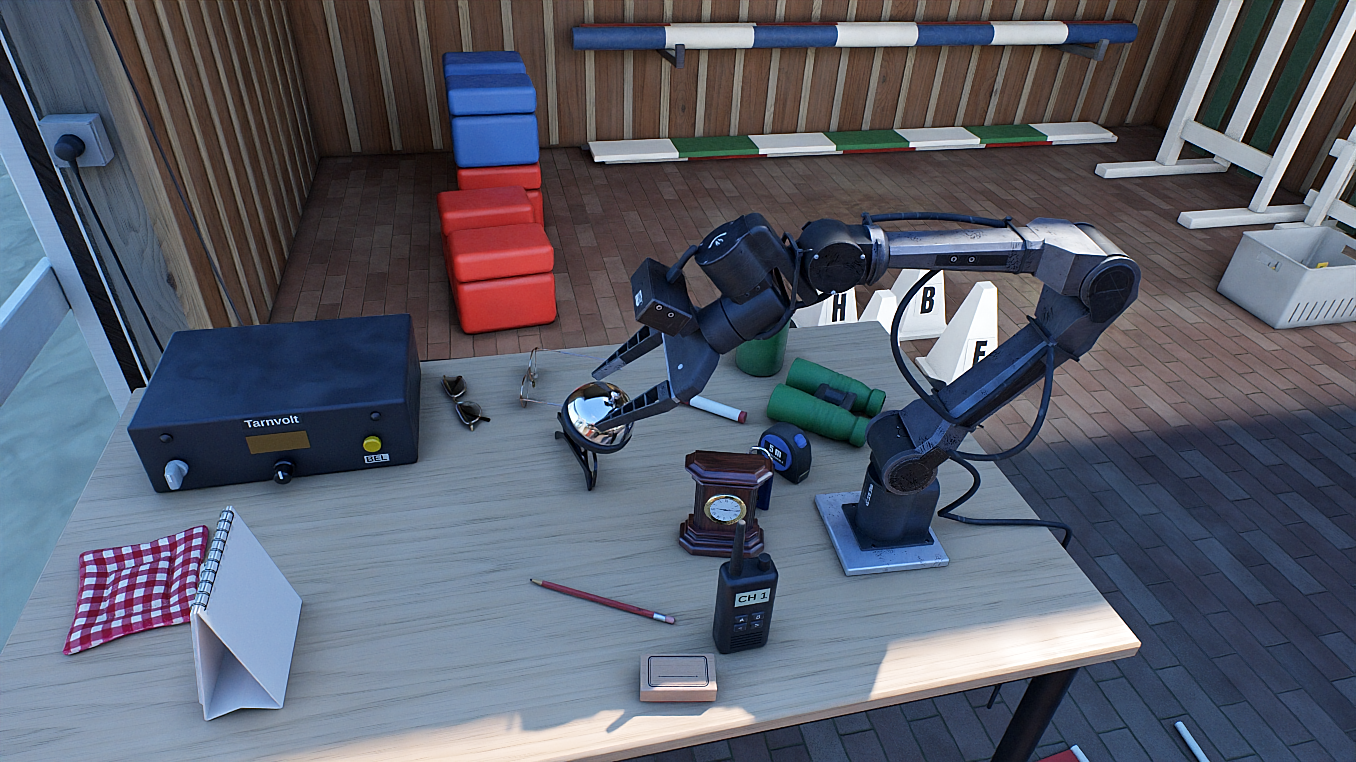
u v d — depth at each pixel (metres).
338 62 3.669
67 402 2.315
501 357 1.302
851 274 0.766
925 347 2.758
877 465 0.963
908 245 0.770
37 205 1.483
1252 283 3.033
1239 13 4.275
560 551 0.976
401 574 0.937
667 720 0.804
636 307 0.773
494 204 2.827
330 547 0.965
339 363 1.082
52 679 0.810
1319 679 1.749
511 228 2.679
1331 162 3.890
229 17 2.618
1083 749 1.593
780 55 4.128
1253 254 3.017
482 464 1.095
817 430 1.157
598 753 0.776
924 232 0.793
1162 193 4.005
